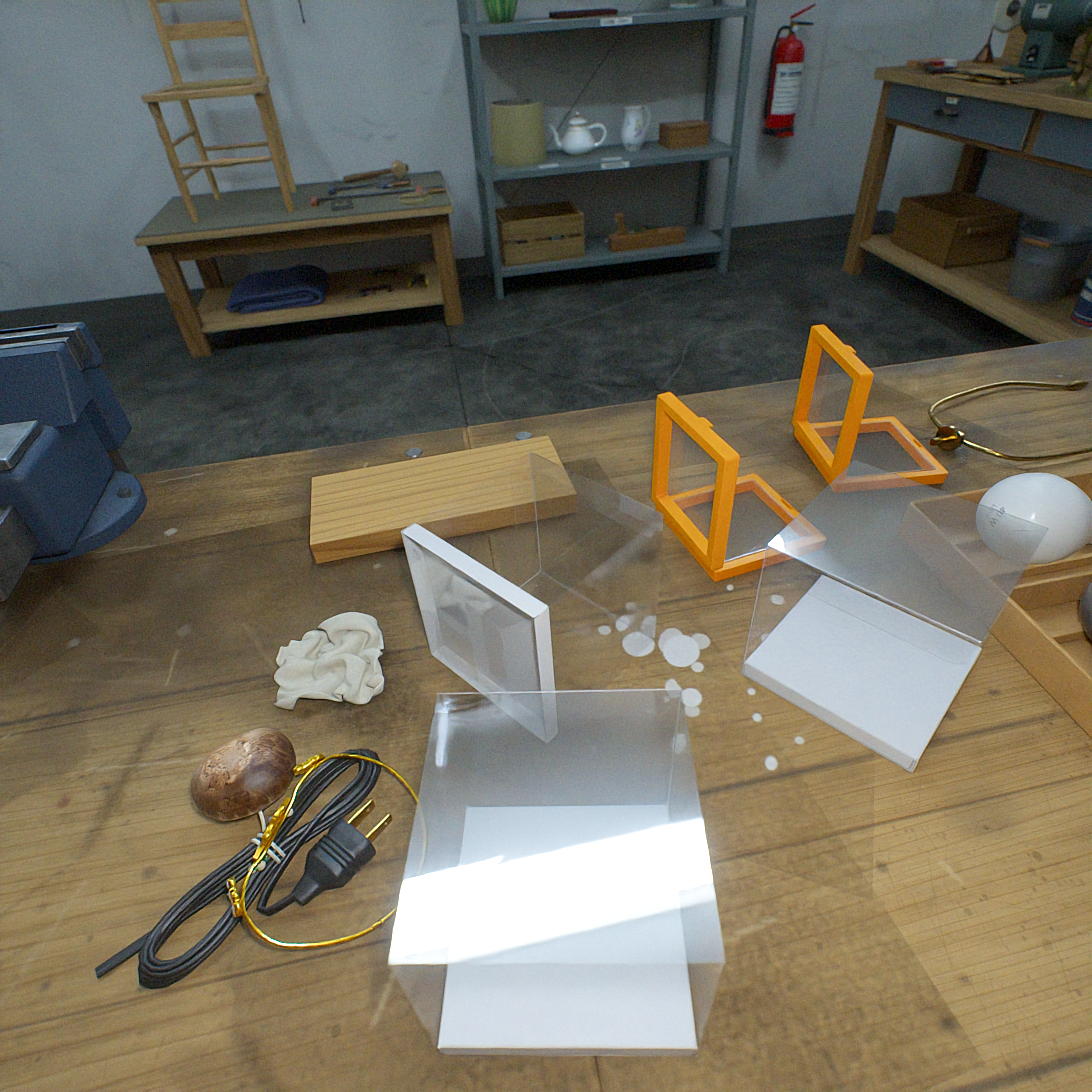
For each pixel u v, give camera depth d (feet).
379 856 1.080
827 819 1.091
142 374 9.500
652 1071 0.853
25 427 1.550
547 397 8.406
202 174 10.240
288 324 10.659
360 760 1.173
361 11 9.430
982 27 10.074
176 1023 0.918
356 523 1.651
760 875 1.029
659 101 10.854
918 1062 0.847
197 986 0.951
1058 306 8.481
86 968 0.976
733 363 8.871
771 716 1.245
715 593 1.493
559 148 10.509
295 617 1.501
